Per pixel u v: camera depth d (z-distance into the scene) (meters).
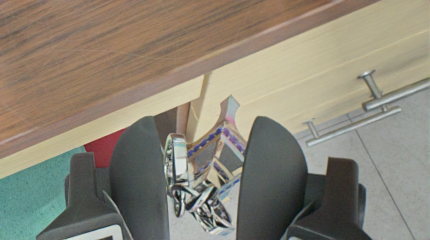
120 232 0.111
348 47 0.367
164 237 0.122
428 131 0.857
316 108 0.628
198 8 0.221
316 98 0.548
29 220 0.489
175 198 0.139
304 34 0.293
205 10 0.220
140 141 0.128
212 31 0.217
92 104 0.223
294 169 0.118
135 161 0.125
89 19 0.230
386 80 0.615
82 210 0.112
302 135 0.898
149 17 0.224
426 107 0.865
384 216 0.846
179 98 0.330
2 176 0.360
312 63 0.374
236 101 0.165
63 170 0.493
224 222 0.144
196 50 0.217
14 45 0.236
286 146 0.120
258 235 0.116
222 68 0.299
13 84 0.232
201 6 0.220
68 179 0.139
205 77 0.323
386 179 0.856
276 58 0.322
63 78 0.228
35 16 0.236
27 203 0.496
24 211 0.494
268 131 0.122
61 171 0.494
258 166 0.116
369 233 0.846
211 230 0.138
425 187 0.842
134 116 0.332
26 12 0.238
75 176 0.127
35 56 0.232
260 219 0.115
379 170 0.861
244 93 0.388
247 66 0.315
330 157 0.123
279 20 0.212
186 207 0.127
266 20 0.213
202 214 0.135
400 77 0.635
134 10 0.227
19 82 0.232
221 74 0.311
